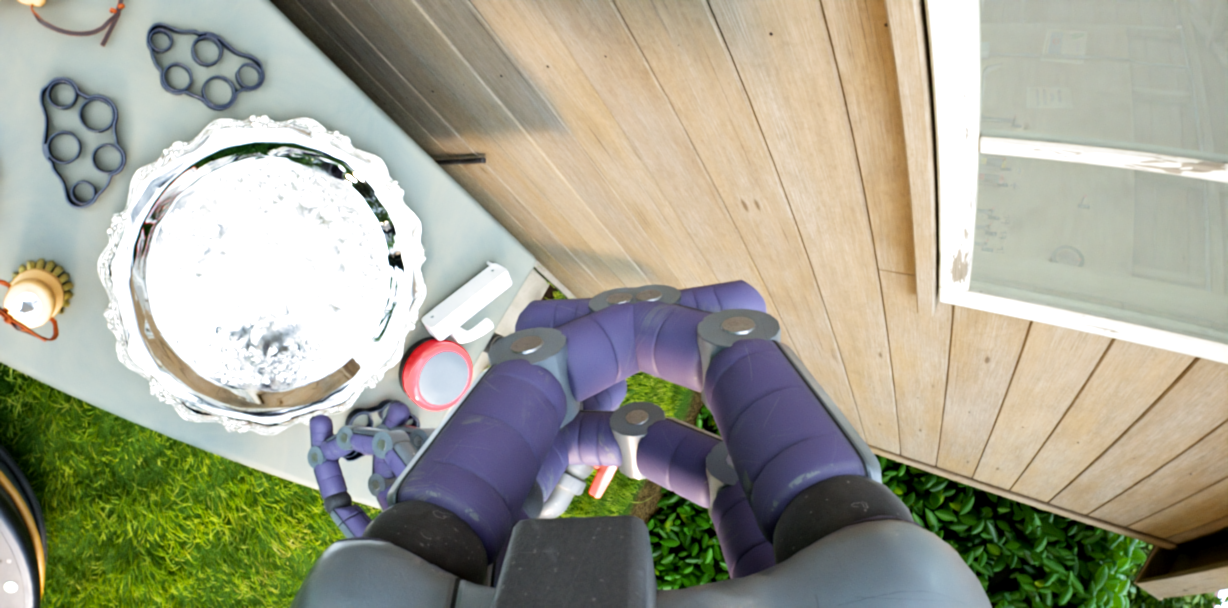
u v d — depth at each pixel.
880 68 0.460
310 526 1.229
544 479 0.157
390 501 0.086
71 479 0.774
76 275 0.329
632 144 0.798
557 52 0.678
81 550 0.799
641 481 2.449
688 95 0.635
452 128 1.057
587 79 0.706
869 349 1.028
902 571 0.052
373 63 0.941
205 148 0.381
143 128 0.347
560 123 0.842
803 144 0.613
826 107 0.541
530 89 0.790
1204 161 0.315
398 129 0.534
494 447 0.096
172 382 0.395
